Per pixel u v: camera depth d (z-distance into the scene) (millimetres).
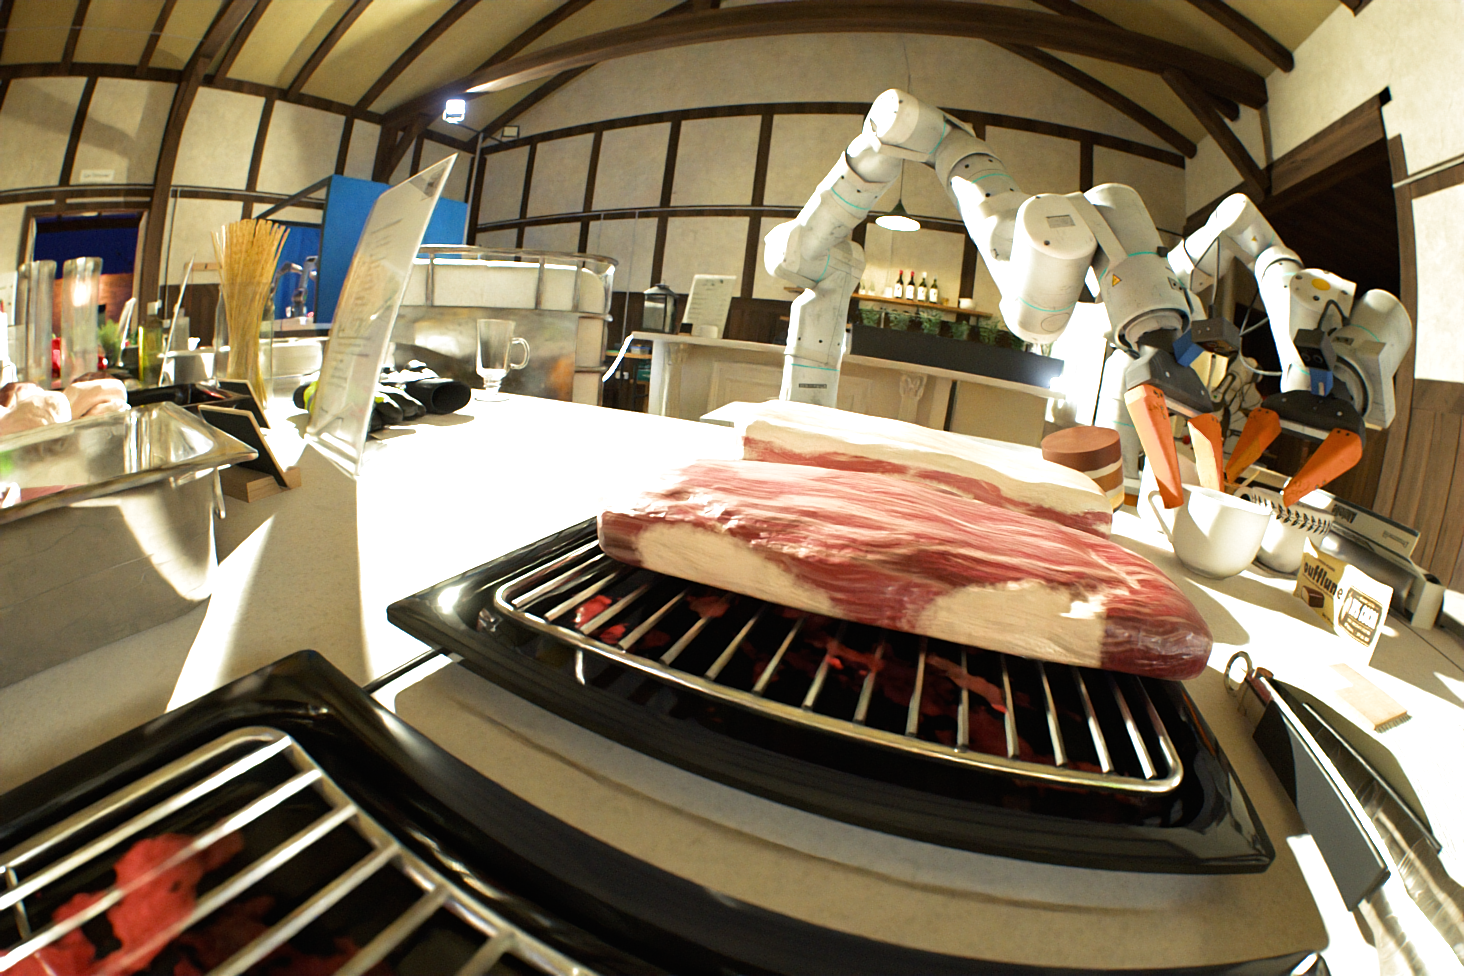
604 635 218
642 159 5377
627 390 6063
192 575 155
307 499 318
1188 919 81
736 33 3155
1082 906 97
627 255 5702
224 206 3152
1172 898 91
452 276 1701
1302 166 1577
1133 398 408
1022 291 576
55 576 83
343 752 114
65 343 391
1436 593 225
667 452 614
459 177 5992
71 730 67
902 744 142
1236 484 530
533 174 5928
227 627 159
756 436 395
